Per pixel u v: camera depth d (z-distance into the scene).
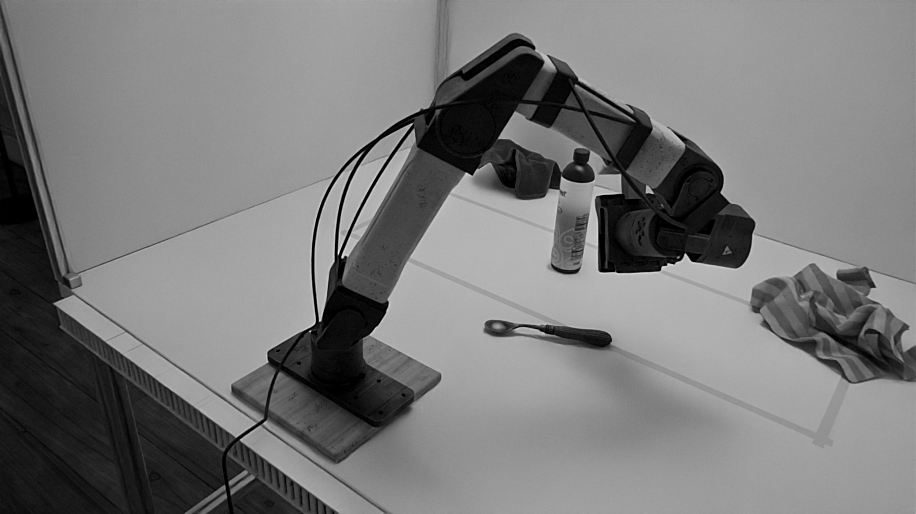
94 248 1.069
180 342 0.921
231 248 1.154
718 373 0.925
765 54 1.188
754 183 1.278
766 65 1.193
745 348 0.980
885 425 0.851
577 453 0.781
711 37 1.231
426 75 1.595
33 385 2.033
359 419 0.793
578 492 0.731
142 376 0.888
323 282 1.075
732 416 0.851
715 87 1.258
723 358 0.956
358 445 0.769
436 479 0.736
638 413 0.846
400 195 0.714
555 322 1.011
